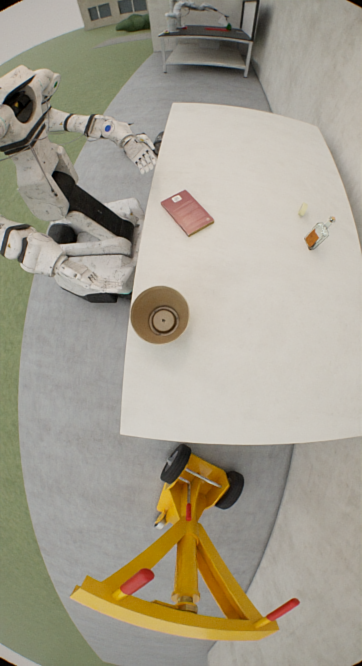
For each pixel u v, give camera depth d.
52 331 1.425
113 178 1.568
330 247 0.720
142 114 1.693
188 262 0.719
